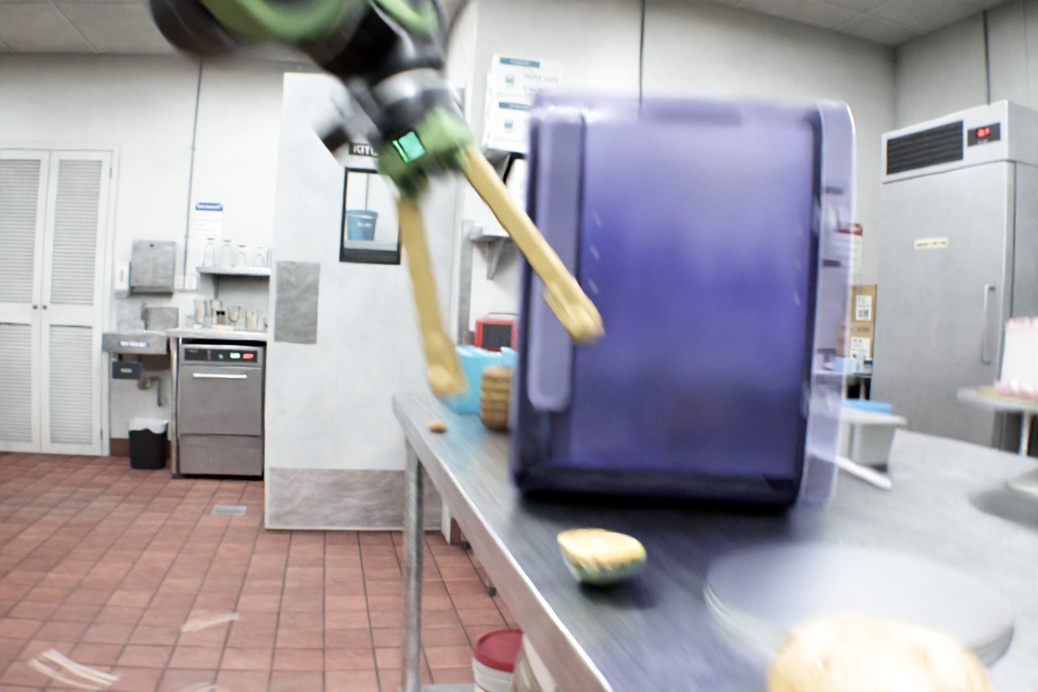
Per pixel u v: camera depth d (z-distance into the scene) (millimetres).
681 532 645
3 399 4602
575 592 489
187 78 4771
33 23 3942
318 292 3503
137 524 3405
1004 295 2429
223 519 3642
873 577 492
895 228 2994
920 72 3761
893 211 3005
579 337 476
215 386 4364
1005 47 3159
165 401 4903
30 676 1852
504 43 3420
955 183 2648
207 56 442
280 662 2181
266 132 4937
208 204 4879
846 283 3966
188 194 4828
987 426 2480
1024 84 3062
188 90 4780
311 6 416
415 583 1585
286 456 3521
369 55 489
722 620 441
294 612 2580
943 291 2720
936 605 435
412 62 472
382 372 3606
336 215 3498
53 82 4536
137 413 4859
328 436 3564
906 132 2915
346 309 3543
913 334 2883
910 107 3857
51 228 4606
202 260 4899
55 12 3807
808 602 445
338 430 3574
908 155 2903
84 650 2069
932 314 2778
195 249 4882
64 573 2662
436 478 934
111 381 4800
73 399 4729
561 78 3224
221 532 3426
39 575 2602
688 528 658
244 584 2798
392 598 2800
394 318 3602
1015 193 2422
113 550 3008
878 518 706
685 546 603
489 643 1484
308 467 3551
